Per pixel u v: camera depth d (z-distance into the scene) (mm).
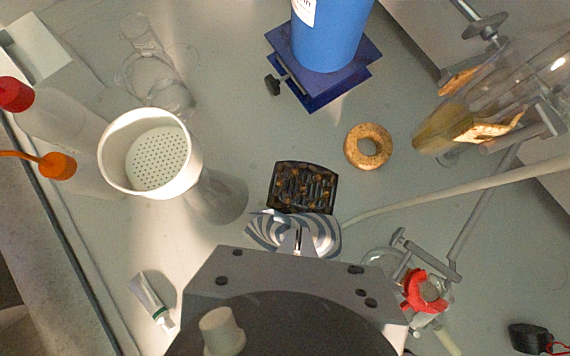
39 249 441
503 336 446
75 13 567
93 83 505
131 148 267
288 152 508
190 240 470
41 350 1242
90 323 421
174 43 555
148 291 440
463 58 443
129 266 459
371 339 91
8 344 1245
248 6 578
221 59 549
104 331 421
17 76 440
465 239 320
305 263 166
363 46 486
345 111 529
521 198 497
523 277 467
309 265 164
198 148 255
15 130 501
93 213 478
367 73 543
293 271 155
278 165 488
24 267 430
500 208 492
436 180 502
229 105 527
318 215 448
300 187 470
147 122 262
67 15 565
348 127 522
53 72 442
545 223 488
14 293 1041
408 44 564
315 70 468
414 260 470
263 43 559
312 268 161
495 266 470
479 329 447
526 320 452
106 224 474
